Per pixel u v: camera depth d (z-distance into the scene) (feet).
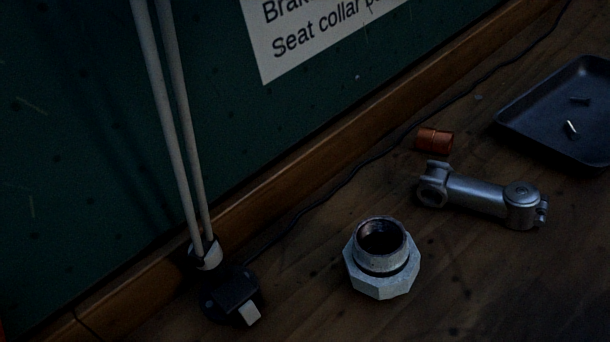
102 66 0.989
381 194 1.685
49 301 1.179
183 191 0.977
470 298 1.293
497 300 1.271
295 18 1.306
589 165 1.466
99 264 1.235
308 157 1.632
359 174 1.794
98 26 0.943
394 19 1.627
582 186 1.523
